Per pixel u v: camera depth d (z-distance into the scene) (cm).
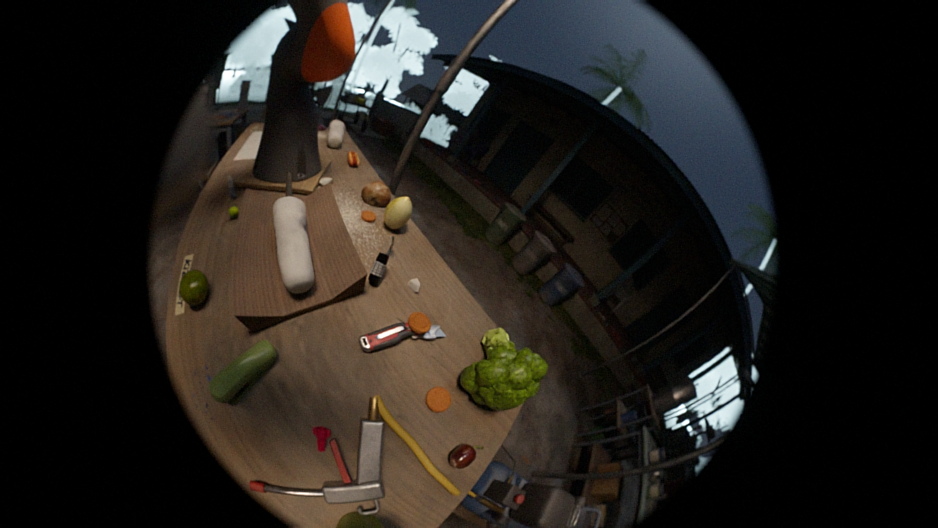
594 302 239.4
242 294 11.1
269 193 25.9
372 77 971.3
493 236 266.7
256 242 16.7
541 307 225.3
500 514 15.3
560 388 135.9
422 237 50.8
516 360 22.6
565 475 43.6
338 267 25.6
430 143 385.2
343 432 12.4
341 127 59.7
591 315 241.3
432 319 34.1
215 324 7.6
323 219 29.3
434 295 38.7
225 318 9.4
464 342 34.2
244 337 10.8
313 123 26.8
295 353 15.4
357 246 35.0
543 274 284.5
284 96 15.5
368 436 12.7
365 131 362.7
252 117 119.1
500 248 278.3
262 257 17.1
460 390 26.1
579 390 146.3
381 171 239.3
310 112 23.7
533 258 234.6
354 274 25.4
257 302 13.0
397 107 409.7
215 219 12.3
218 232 12.5
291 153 26.1
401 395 20.7
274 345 13.8
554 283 225.9
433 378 25.5
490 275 207.2
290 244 18.3
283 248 17.3
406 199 40.6
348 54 16.3
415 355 26.9
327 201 31.4
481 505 21.1
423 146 382.4
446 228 225.2
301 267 18.3
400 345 26.7
